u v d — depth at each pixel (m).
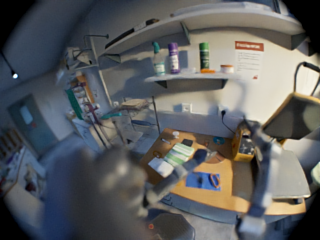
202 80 0.674
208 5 0.257
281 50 0.259
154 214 0.919
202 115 0.806
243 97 0.575
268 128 0.390
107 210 0.081
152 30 0.467
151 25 0.420
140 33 0.483
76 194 0.094
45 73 1.897
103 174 0.161
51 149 2.394
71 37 0.979
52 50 1.111
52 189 0.094
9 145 0.974
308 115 0.163
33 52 0.740
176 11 0.337
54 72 2.161
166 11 0.477
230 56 0.484
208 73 0.461
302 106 0.169
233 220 0.497
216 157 0.650
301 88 0.262
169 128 1.116
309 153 0.312
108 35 0.779
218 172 0.551
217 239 0.531
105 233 0.057
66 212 0.069
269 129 0.391
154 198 0.364
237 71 0.510
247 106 0.588
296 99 0.176
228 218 0.504
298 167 0.235
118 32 0.727
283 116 0.273
